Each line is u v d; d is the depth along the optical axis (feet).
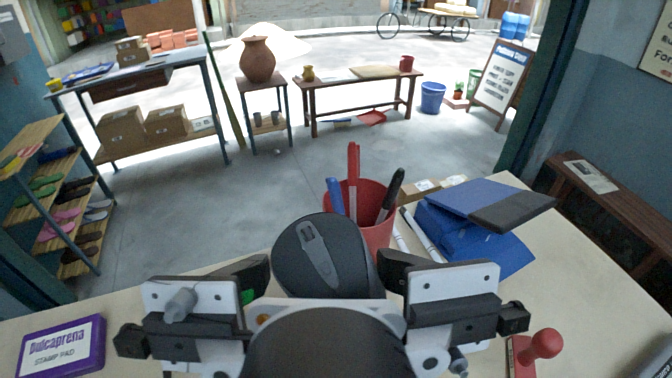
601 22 3.240
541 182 5.630
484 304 0.351
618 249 4.202
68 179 4.716
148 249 4.489
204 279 0.358
